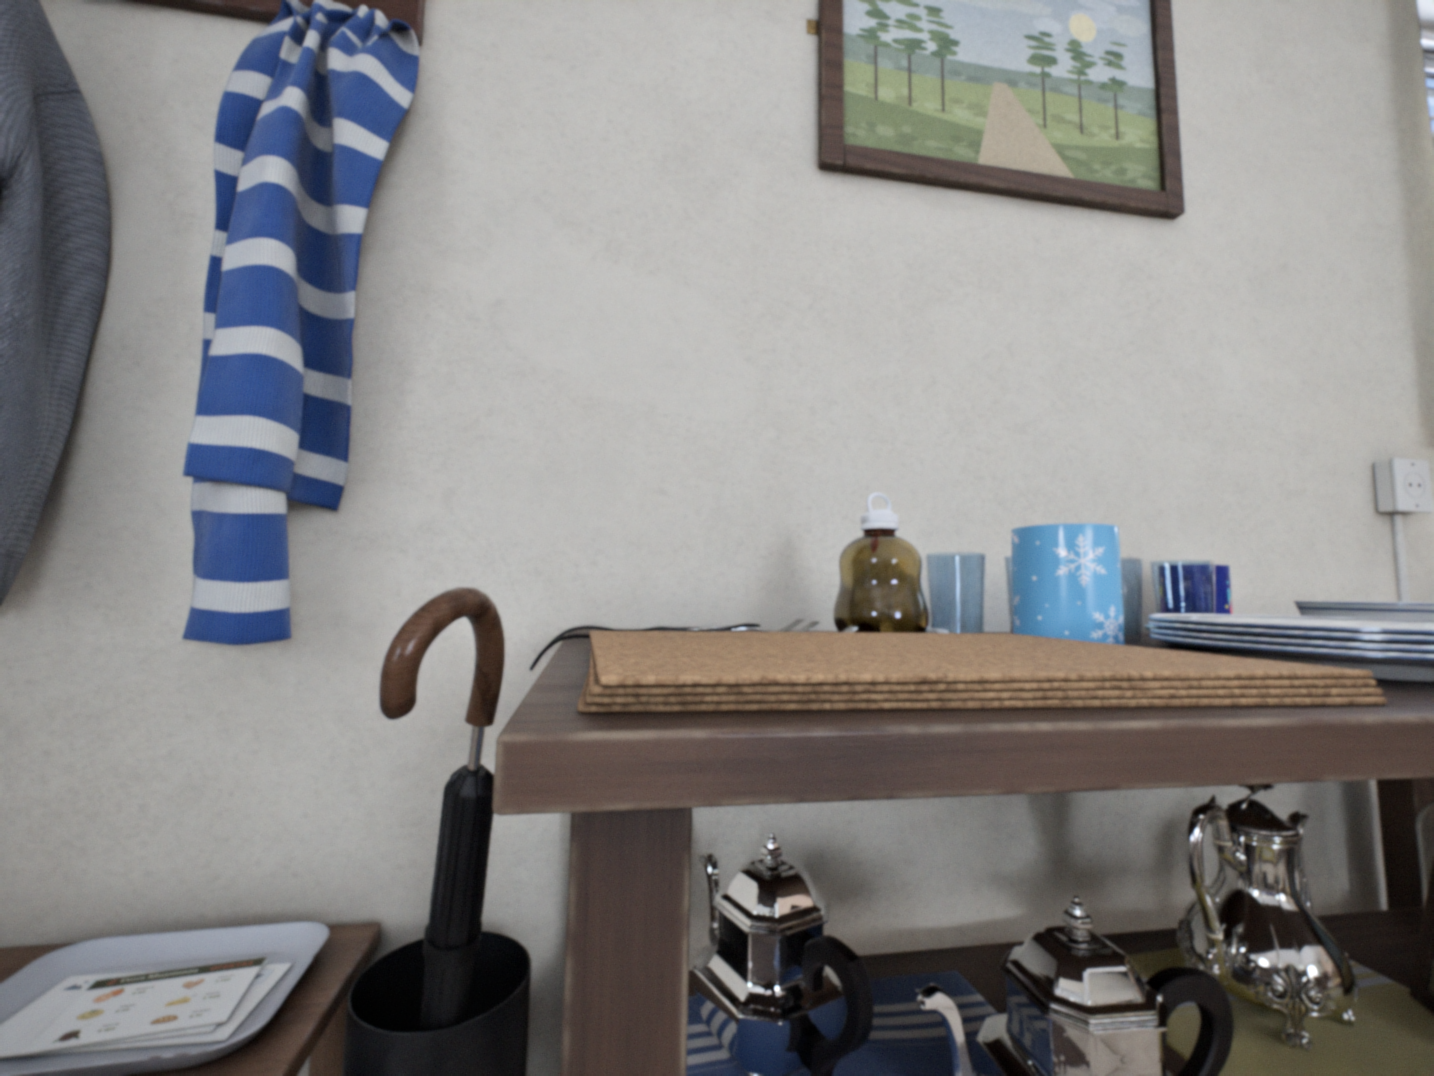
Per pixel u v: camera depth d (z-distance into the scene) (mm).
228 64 809
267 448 644
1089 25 1050
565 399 842
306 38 752
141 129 783
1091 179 1019
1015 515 945
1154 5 1068
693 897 807
